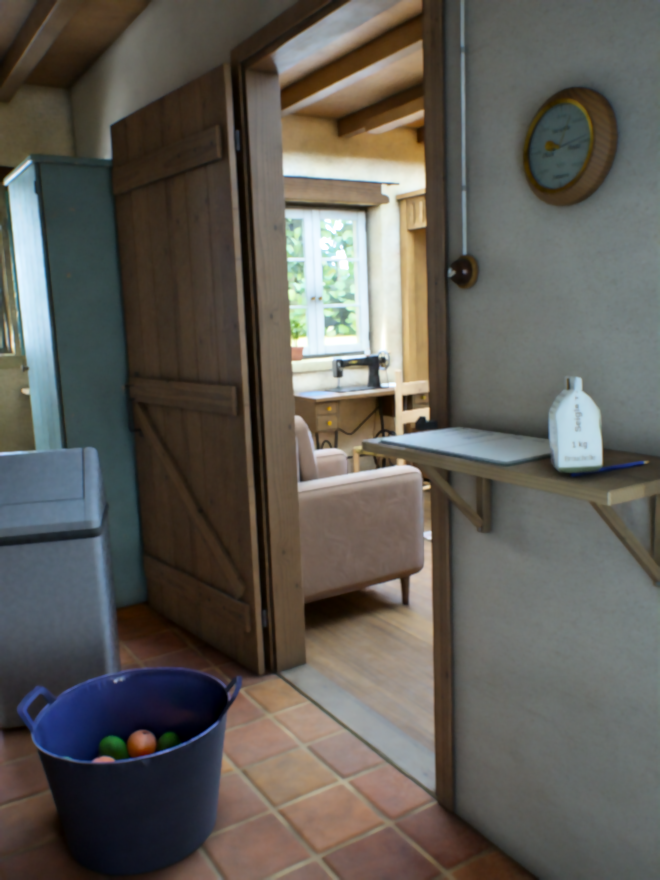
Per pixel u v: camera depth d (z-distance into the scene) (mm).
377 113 4524
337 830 1883
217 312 2596
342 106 4565
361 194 5040
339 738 2291
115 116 3471
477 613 1775
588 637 1505
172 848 1775
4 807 2036
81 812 1722
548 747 1634
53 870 1785
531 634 1636
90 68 3686
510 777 1748
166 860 1775
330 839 1852
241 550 2681
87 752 2024
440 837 1844
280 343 2573
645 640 1394
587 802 1560
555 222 1450
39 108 3956
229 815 1957
